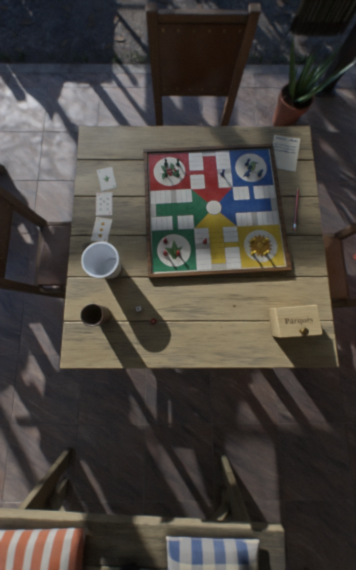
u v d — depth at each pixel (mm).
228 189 684
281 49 1719
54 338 1344
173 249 651
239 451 1246
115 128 729
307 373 1318
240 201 678
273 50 1717
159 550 786
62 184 1516
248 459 1240
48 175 1526
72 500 1202
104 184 695
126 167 706
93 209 681
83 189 692
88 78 1663
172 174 692
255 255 649
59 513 823
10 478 1217
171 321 652
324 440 1258
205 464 1234
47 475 1023
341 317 1375
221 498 1188
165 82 845
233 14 660
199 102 1633
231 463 1236
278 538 795
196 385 1303
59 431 1258
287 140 725
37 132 1583
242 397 1294
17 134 1579
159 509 1197
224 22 677
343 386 1307
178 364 606
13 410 1275
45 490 988
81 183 695
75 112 1613
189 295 638
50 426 1262
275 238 658
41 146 1565
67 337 616
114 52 1705
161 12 659
